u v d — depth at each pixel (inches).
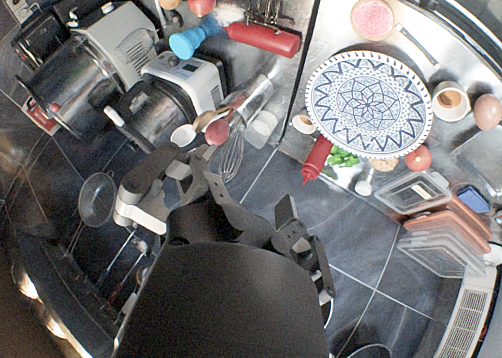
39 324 16.81
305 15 11.79
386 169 19.39
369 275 22.38
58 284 15.19
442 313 18.80
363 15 9.01
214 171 27.71
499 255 12.95
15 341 9.61
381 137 16.71
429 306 19.67
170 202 26.04
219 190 4.06
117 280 21.81
